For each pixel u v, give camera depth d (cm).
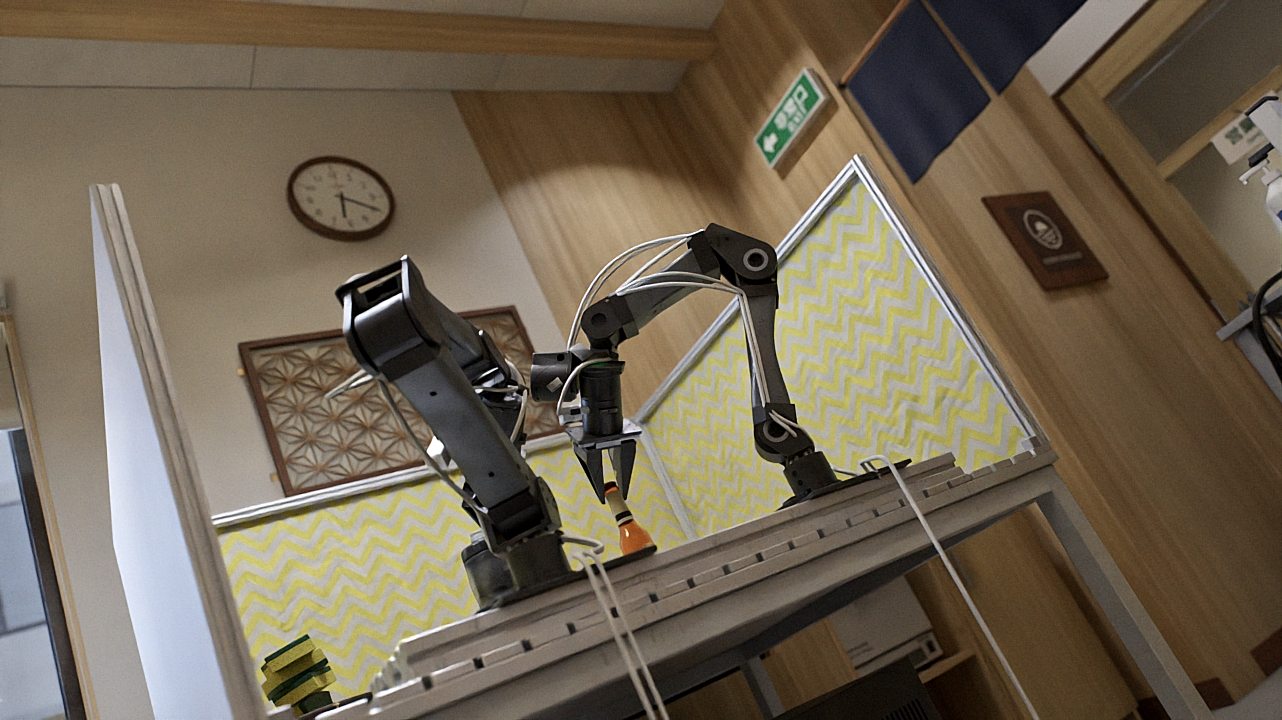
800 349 182.9
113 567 214.1
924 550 159.8
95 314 243.1
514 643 88.5
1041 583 274.0
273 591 175.4
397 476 197.0
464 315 291.1
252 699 76.4
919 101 307.6
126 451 112.1
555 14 335.0
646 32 358.4
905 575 268.6
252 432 245.1
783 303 184.6
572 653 90.5
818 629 237.3
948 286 151.9
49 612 212.5
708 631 99.5
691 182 379.3
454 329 108.4
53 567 217.6
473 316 293.1
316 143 305.0
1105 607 134.0
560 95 371.8
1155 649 129.4
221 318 258.1
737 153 378.4
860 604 254.4
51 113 268.2
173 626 101.8
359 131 315.8
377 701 80.4
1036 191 352.5
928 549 159.0
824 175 341.8
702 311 342.9
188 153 281.4
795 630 191.7
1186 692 127.6
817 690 241.8
